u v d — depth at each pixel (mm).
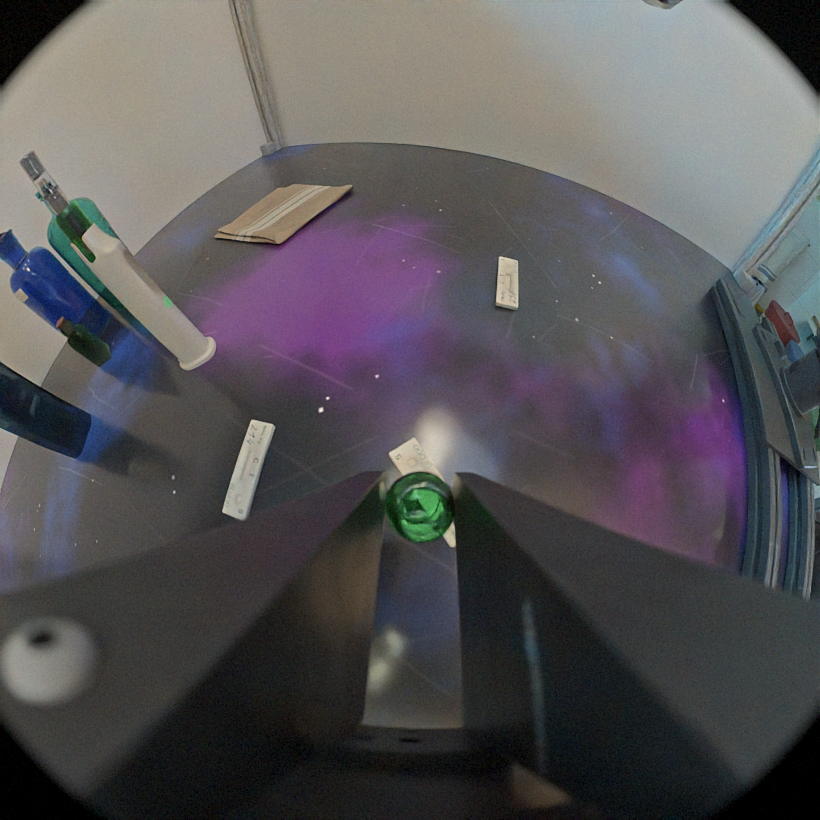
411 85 306
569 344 211
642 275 256
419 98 328
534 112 285
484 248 262
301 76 309
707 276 273
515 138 343
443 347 210
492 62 228
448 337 214
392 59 263
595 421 183
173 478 172
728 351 211
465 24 176
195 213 359
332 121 408
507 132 338
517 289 229
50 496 156
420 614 138
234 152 401
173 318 167
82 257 87
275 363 209
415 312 225
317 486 171
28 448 179
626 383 195
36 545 128
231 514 158
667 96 143
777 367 150
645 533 147
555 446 177
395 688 117
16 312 149
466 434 183
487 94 285
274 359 211
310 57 268
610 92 192
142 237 327
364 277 245
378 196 316
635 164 274
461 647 53
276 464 177
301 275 251
